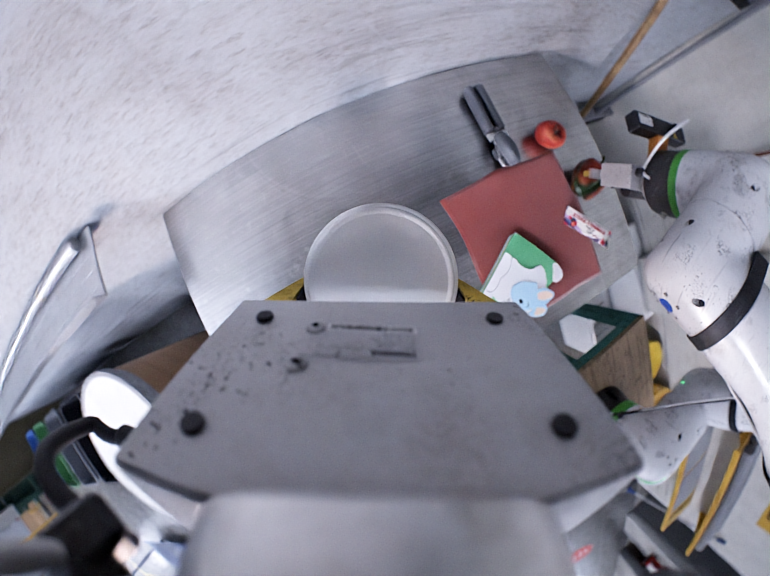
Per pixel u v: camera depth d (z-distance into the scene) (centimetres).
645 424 34.0
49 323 30.8
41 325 30.7
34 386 63.9
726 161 11.9
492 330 8.1
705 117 44.4
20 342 29.3
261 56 25.0
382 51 33.9
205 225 46.3
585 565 181.7
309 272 13.9
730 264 11.4
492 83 45.3
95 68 11.2
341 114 45.3
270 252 47.3
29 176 13.1
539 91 45.6
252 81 28.6
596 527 170.5
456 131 46.3
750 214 9.7
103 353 113.5
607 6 25.2
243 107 32.9
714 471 65.6
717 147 45.5
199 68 21.2
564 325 138.8
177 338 137.6
